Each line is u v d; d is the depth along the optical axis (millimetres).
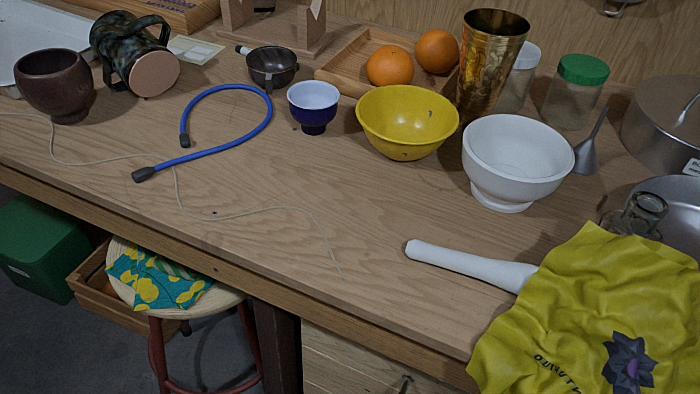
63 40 853
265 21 921
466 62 636
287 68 742
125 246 936
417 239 531
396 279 515
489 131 623
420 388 695
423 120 690
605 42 815
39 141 652
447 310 490
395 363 682
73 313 1453
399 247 548
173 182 607
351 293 500
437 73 802
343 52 824
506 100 782
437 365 532
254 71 741
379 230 565
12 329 1406
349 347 710
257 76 745
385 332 536
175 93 751
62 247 1376
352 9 975
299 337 869
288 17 966
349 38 913
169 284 872
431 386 679
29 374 1314
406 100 691
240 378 1333
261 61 793
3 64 786
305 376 842
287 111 730
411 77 737
